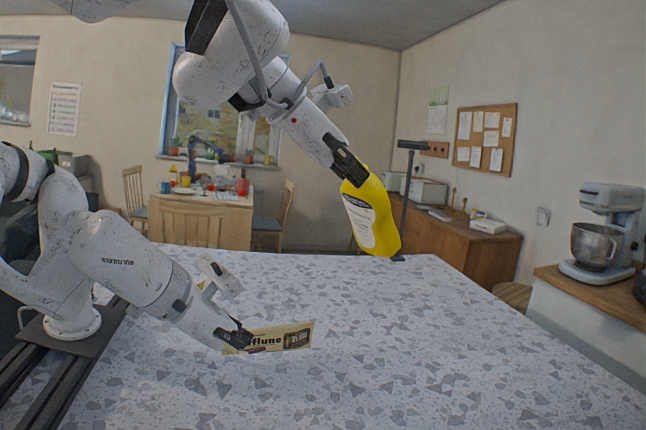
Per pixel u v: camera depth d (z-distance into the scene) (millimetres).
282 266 1096
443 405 456
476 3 2005
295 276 1024
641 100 940
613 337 611
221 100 341
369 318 787
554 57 1457
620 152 1038
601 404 363
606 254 781
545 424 359
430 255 1311
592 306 720
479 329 717
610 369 580
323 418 433
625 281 781
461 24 2390
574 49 1316
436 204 2394
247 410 436
